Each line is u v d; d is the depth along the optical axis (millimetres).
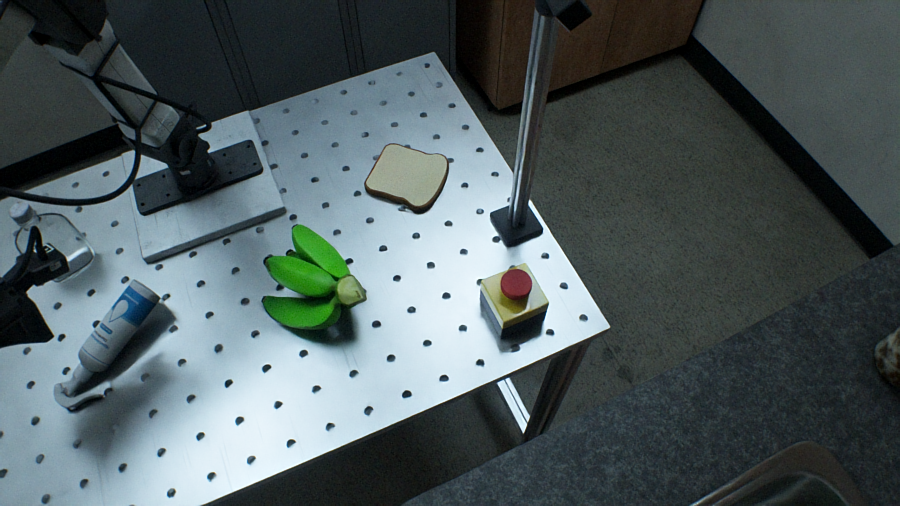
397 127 1042
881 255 836
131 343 845
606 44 2083
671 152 2102
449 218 948
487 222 945
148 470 757
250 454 769
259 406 801
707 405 731
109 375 821
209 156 937
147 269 905
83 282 894
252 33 1512
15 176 2009
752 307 1804
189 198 947
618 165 2073
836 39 1710
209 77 1555
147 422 789
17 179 2022
